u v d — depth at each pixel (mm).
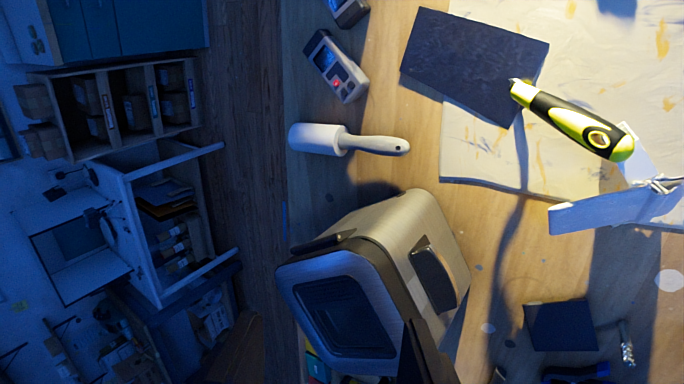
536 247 470
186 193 2196
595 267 428
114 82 2003
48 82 1393
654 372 425
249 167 2155
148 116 2002
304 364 987
